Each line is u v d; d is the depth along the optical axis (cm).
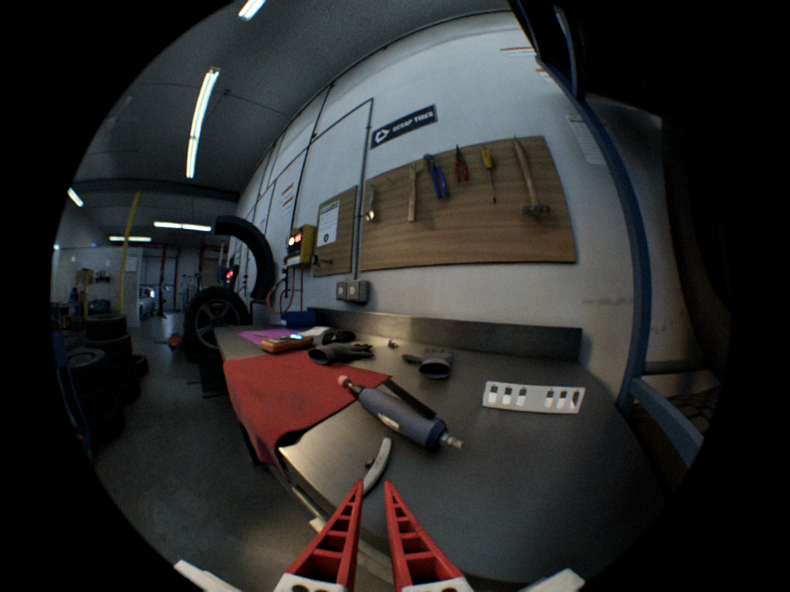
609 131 20.5
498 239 57.6
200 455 60.5
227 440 87.2
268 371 36.0
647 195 18.1
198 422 89.9
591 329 39.6
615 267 33.4
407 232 79.1
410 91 75.9
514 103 44.3
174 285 745.5
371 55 101.8
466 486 11.7
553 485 8.3
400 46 77.3
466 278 66.1
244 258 272.3
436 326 69.5
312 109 163.1
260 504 48.7
